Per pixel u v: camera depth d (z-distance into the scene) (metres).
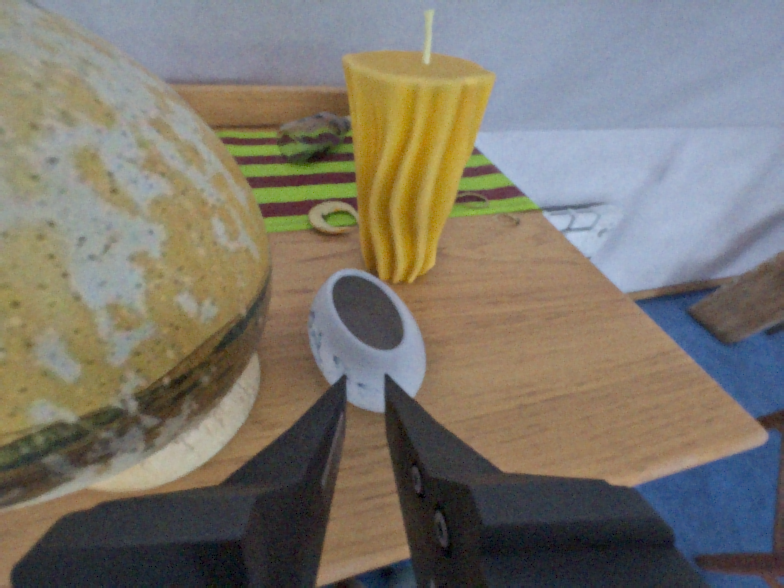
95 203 0.056
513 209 0.304
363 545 0.122
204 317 0.076
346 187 0.312
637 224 1.070
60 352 0.055
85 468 0.071
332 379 0.143
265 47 0.387
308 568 0.071
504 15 0.383
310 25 0.363
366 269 0.232
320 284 0.218
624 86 0.579
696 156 0.903
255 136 0.386
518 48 0.444
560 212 0.874
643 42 0.464
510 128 0.696
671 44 0.476
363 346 0.131
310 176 0.322
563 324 0.208
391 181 0.165
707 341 1.321
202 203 0.074
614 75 0.540
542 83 0.537
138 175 0.062
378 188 0.168
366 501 0.132
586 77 0.535
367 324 0.189
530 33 0.418
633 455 0.152
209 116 0.388
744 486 0.935
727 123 0.824
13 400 0.053
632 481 0.146
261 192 0.295
